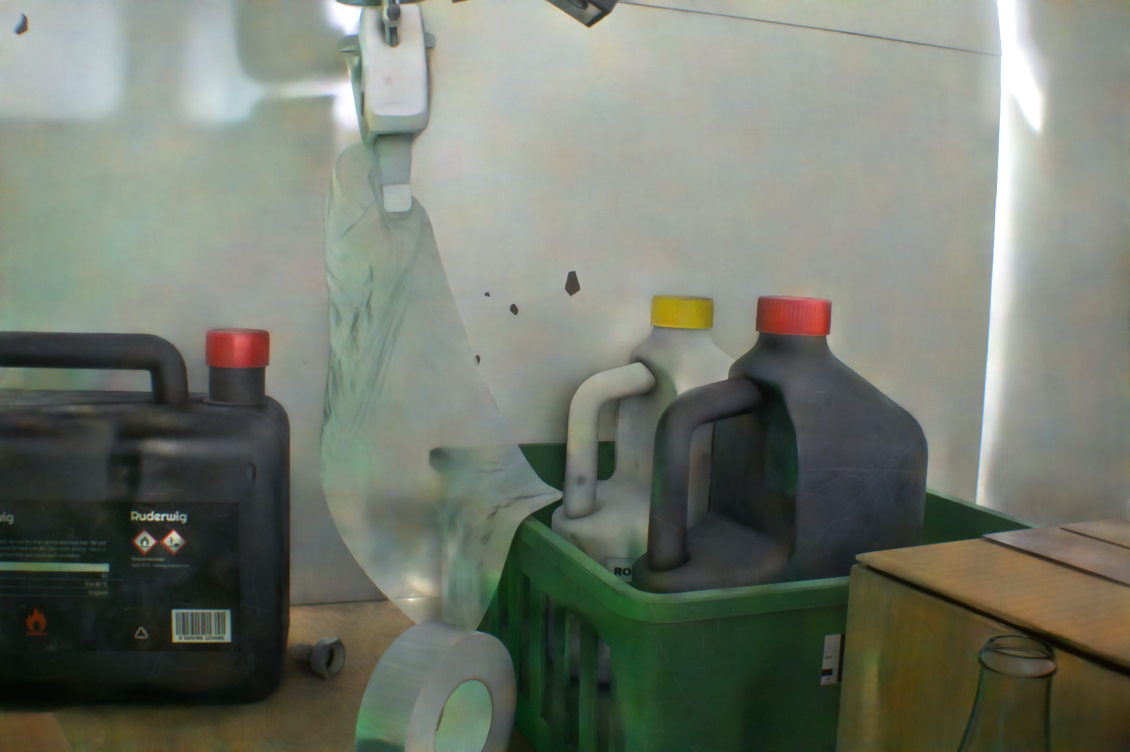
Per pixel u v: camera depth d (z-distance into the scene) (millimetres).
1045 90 1225
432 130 1018
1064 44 1181
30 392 824
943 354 1255
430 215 1025
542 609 727
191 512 753
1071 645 406
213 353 803
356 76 818
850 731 518
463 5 1018
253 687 776
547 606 1005
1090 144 1175
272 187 971
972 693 449
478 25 1025
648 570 727
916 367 1242
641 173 1098
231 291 966
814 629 625
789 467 701
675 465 712
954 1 1219
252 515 764
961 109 1234
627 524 840
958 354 1263
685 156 1114
